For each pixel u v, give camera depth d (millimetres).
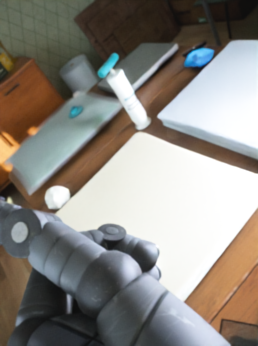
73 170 1175
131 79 1337
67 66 2870
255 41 1042
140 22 3142
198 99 989
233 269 632
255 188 696
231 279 621
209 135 889
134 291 90
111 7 3012
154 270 150
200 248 667
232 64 1021
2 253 2369
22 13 2682
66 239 103
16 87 2400
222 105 910
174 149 920
